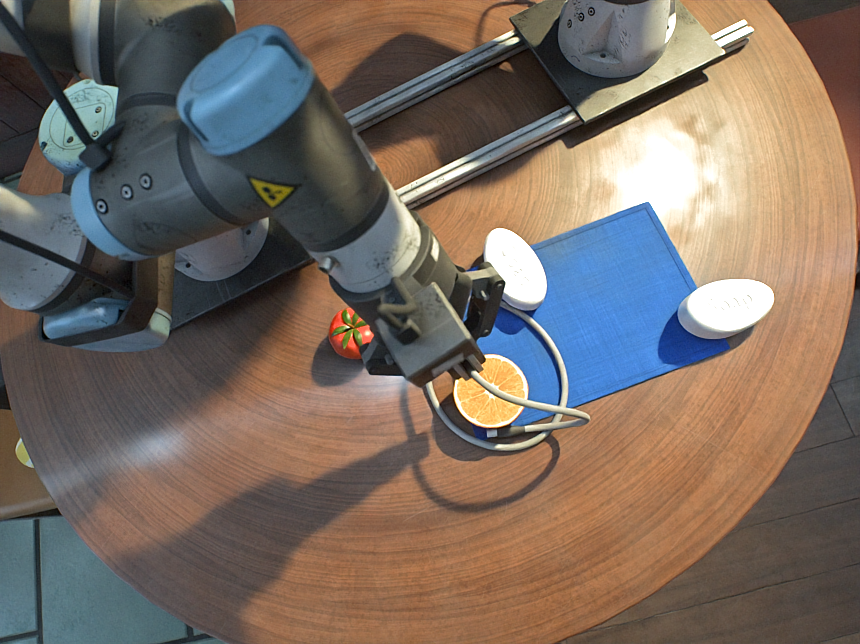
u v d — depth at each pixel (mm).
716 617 1064
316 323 574
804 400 475
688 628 1067
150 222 263
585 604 457
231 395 567
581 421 460
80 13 269
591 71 571
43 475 576
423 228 318
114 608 1266
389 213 281
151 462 560
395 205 287
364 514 509
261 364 571
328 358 561
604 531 472
